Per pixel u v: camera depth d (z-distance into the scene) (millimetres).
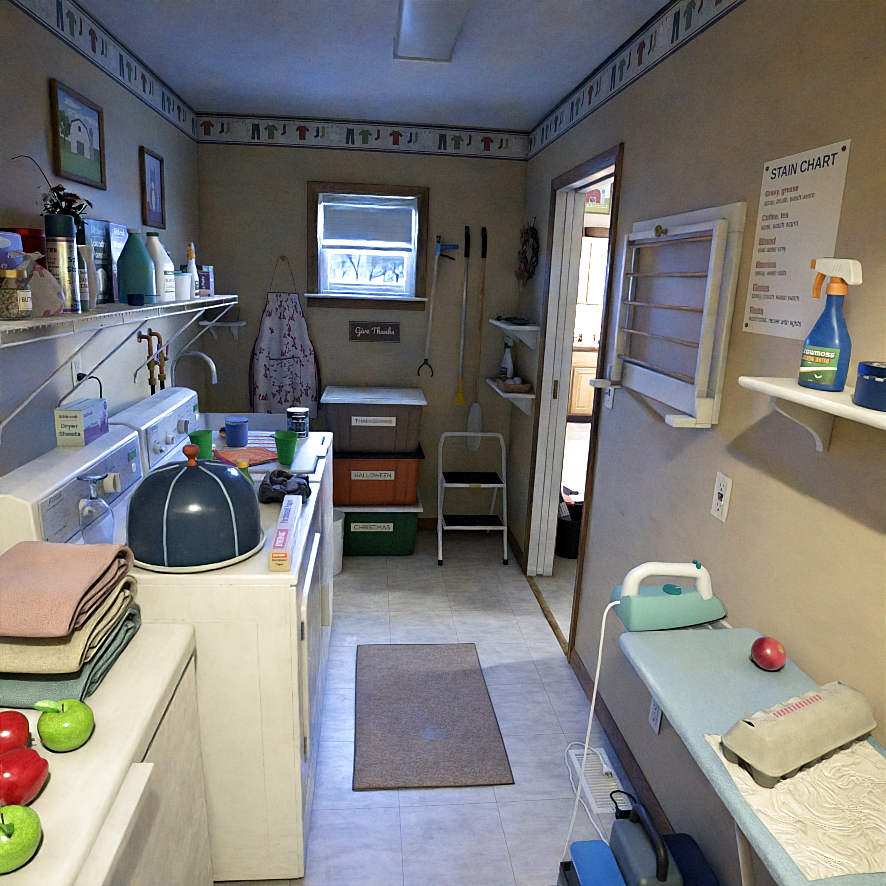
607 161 2370
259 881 1669
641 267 2093
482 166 3655
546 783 2063
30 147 1763
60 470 1539
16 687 1047
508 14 2046
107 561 1163
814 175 1250
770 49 1387
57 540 1455
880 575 1075
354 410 3497
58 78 1902
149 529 1410
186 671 1295
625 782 2076
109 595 1178
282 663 1493
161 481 1439
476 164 3649
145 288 2064
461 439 4042
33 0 1728
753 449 1461
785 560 1336
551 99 2993
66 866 768
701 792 1646
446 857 1773
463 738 2248
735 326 1540
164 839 1138
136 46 2434
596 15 2016
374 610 3125
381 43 2356
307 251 3657
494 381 3820
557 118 3069
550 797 2005
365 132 3547
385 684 2537
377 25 2183
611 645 2304
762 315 1428
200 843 1390
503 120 3433
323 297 3718
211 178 3524
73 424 1711
